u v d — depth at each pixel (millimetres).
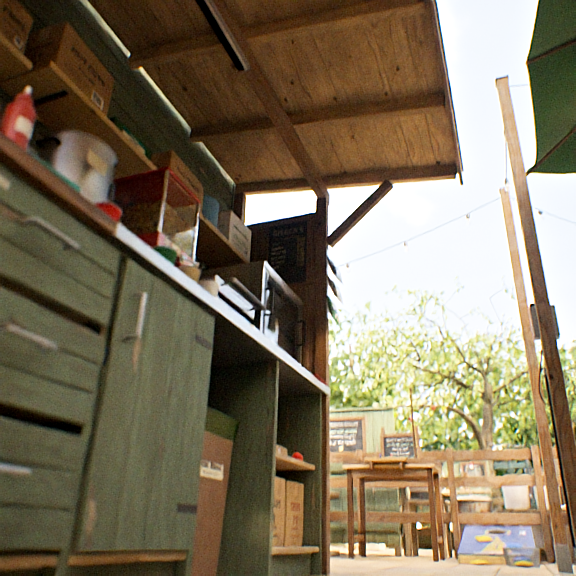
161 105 3017
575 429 10585
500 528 4730
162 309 1555
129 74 2764
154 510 1408
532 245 2812
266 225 3494
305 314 3147
